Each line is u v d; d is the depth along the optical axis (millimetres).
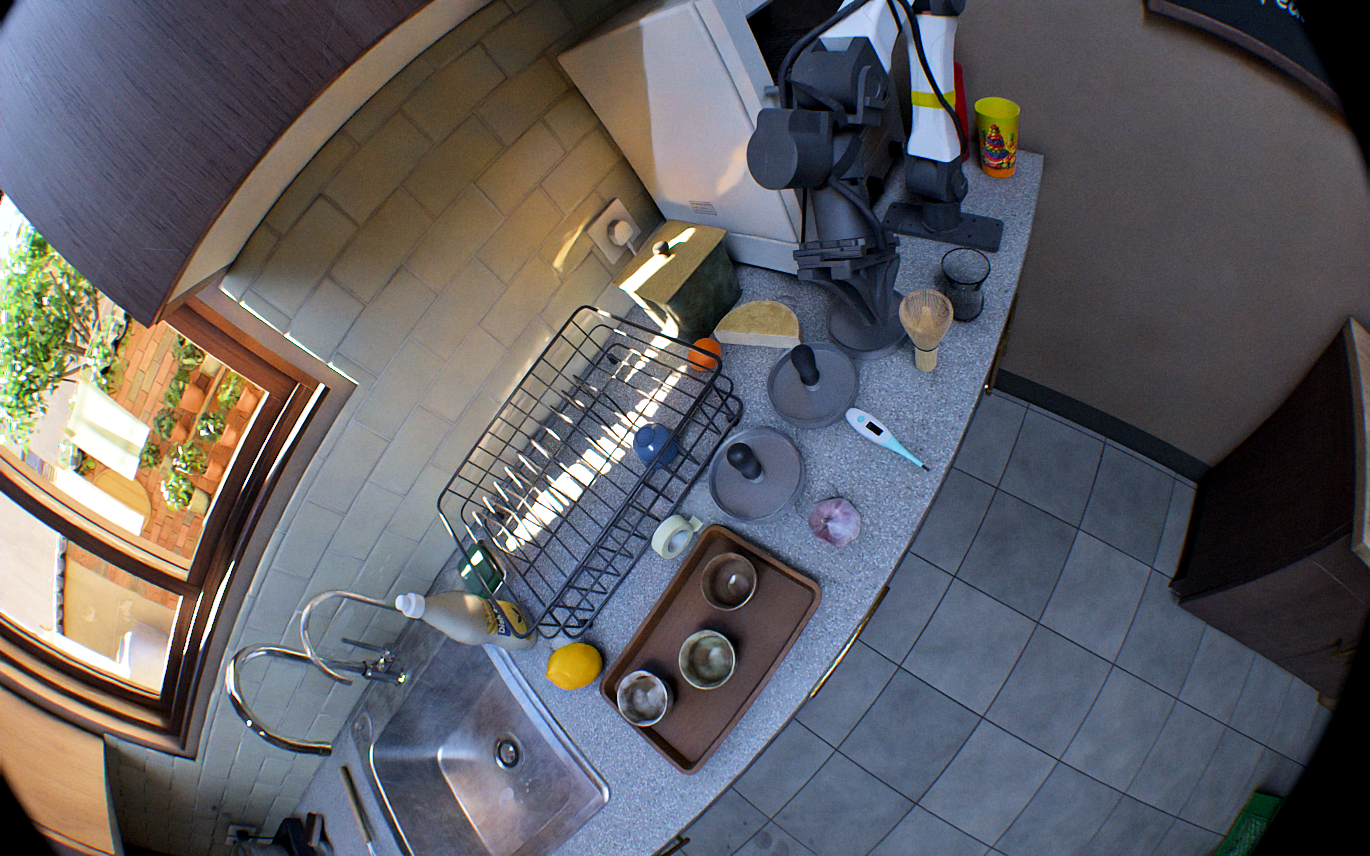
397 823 496
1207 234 325
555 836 401
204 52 119
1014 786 611
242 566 484
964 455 1164
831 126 312
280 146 209
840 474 499
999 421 1144
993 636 875
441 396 648
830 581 444
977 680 839
